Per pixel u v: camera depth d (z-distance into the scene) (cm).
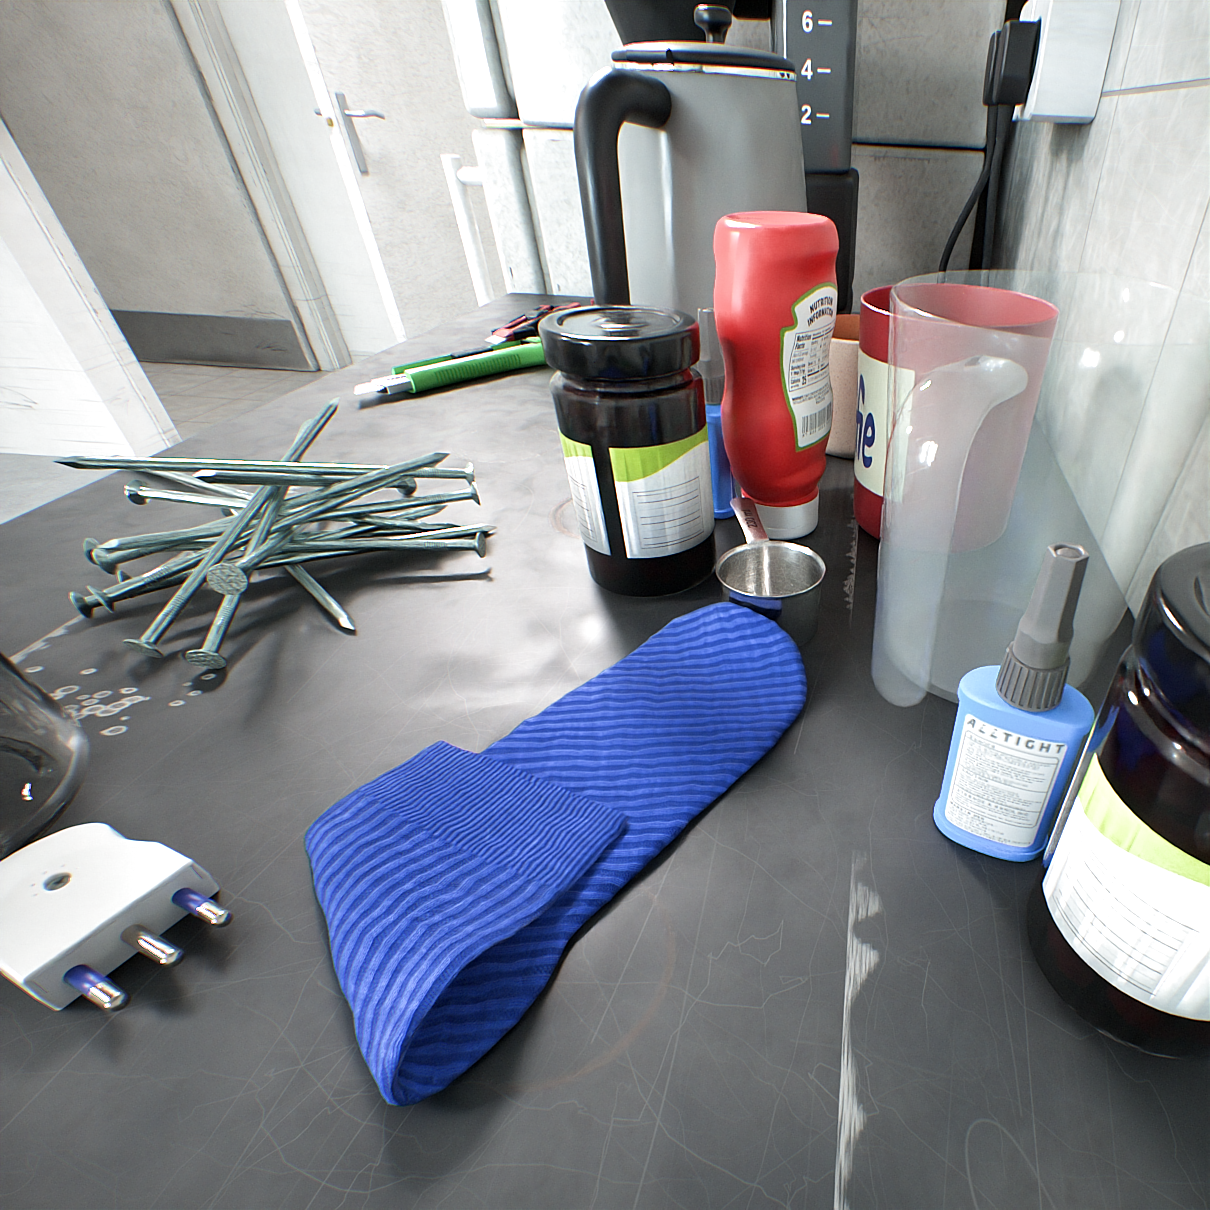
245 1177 15.6
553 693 28.7
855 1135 16.7
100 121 287.8
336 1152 16.0
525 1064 17.6
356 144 224.5
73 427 251.3
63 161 297.7
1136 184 39.1
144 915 19.3
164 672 28.8
